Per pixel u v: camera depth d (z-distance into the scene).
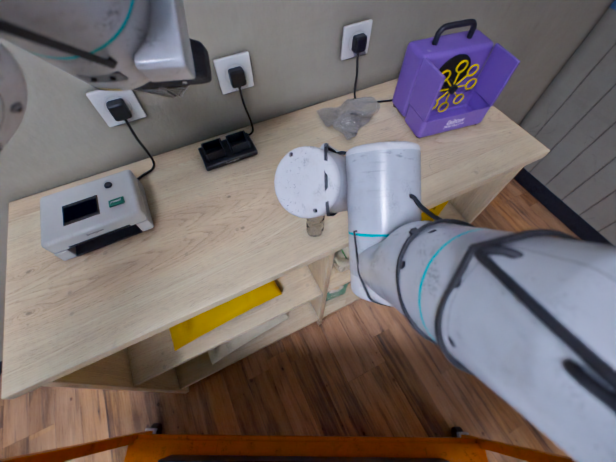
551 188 1.663
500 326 0.147
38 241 0.647
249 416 1.201
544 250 0.155
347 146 0.797
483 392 1.244
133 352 0.891
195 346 0.900
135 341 0.552
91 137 0.674
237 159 0.758
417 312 0.229
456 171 0.751
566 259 0.140
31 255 0.630
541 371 0.125
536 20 1.050
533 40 1.134
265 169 0.755
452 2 0.829
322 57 0.780
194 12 0.576
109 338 0.542
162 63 0.216
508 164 0.763
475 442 0.992
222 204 0.698
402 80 0.794
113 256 0.628
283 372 1.284
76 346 0.535
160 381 1.022
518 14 0.985
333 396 1.237
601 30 1.231
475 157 0.776
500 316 0.148
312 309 1.316
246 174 0.746
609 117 1.316
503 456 1.133
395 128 0.834
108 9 0.168
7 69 0.149
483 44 0.723
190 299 0.580
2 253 0.811
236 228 0.664
